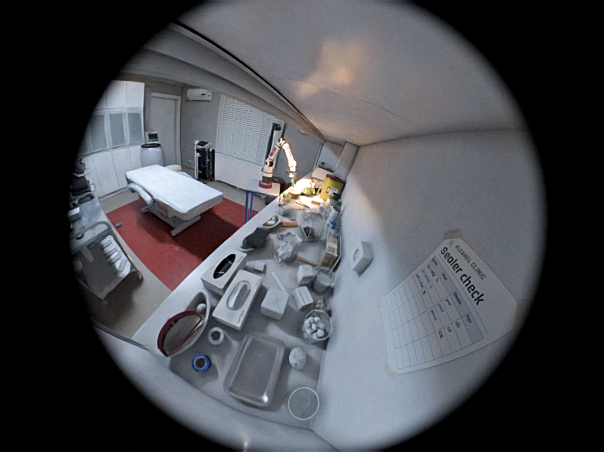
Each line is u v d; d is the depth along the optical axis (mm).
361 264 381
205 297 380
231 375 238
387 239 332
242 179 3011
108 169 1172
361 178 840
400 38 67
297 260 706
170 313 301
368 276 352
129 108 1107
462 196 148
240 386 226
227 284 434
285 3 56
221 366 252
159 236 1394
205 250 1558
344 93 267
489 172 104
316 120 760
